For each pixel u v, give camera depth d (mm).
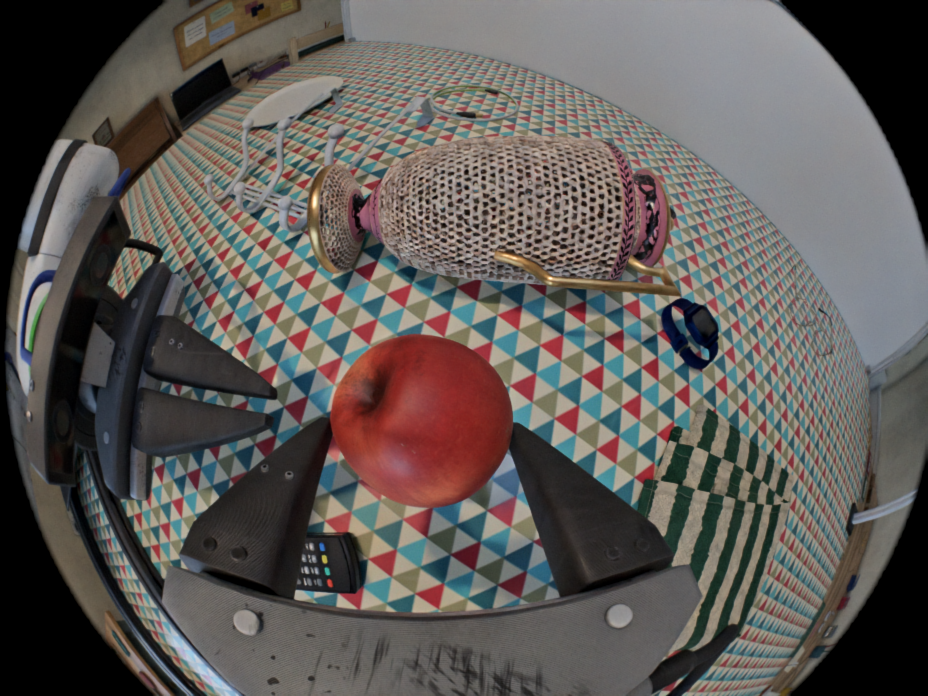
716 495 218
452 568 221
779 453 263
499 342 292
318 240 232
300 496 78
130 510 185
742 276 355
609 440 265
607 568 61
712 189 430
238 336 278
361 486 240
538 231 331
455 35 538
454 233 223
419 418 93
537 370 285
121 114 407
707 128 404
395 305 299
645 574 62
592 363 290
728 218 403
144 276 99
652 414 276
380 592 208
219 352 109
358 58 566
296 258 314
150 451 84
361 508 234
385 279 309
